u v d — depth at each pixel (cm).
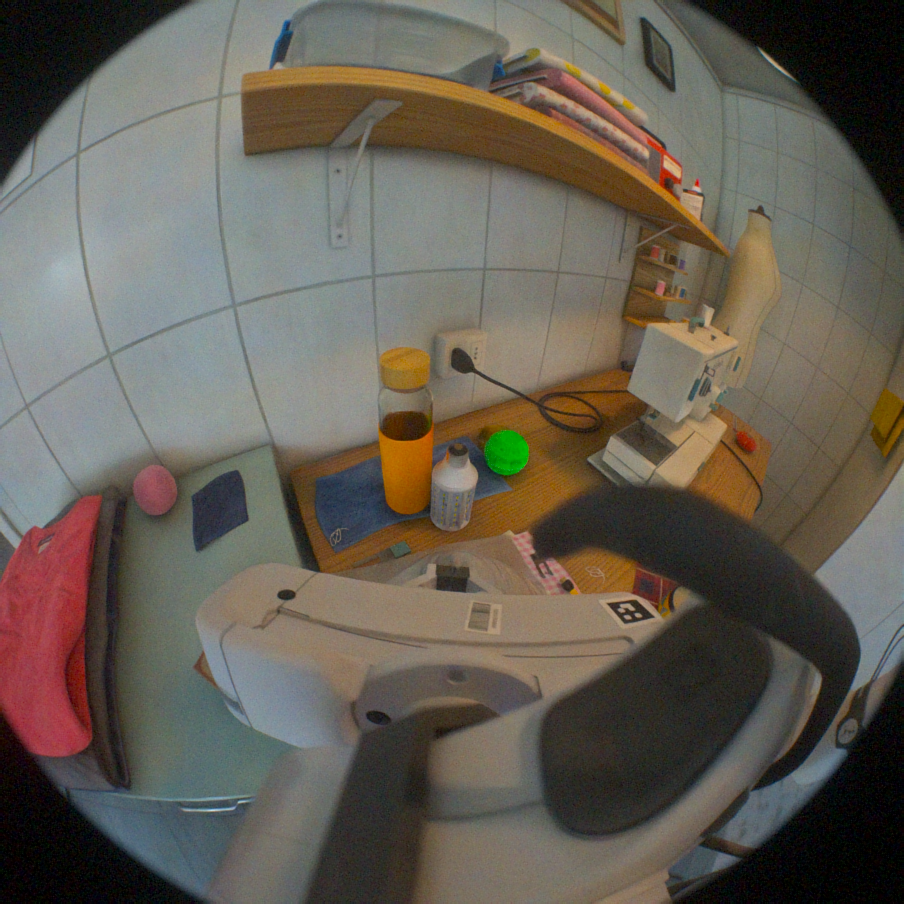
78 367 21.7
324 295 38.9
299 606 10.7
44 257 10.1
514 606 12.3
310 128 18.2
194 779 10.3
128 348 26.2
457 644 9.9
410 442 36.3
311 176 27.4
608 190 39.7
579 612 11.7
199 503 36.0
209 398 37.6
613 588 36.3
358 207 33.2
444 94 13.9
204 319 31.3
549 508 47.6
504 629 10.7
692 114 36.7
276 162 23.8
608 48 19.7
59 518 22.6
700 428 51.3
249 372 39.4
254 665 6.7
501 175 38.4
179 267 25.3
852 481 42.1
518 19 14.7
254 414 43.3
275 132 16.9
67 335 18.4
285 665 6.6
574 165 29.7
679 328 37.7
